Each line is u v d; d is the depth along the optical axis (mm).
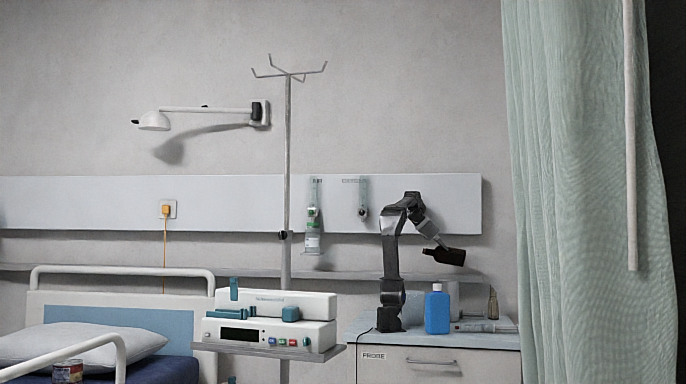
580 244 781
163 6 2764
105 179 2692
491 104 2458
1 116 2894
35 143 2850
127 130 2762
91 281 2754
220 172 2665
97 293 2553
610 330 764
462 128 2475
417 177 2429
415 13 2539
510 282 2404
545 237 1020
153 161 2729
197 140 2694
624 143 776
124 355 1710
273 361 2570
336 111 2580
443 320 1980
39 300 2598
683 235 926
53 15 2871
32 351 2046
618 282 765
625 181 771
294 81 2624
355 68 2575
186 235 2678
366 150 2546
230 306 1617
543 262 1070
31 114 2863
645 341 746
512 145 1306
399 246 2496
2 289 2839
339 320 2526
